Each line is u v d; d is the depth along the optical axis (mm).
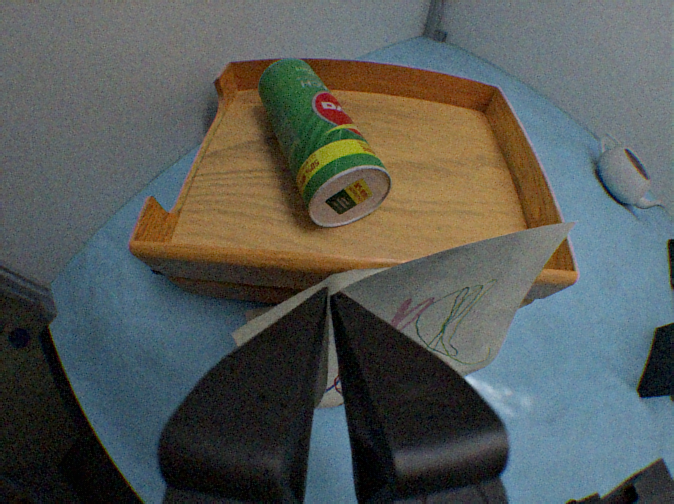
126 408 206
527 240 120
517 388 231
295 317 73
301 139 182
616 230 330
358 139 179
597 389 223
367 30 433
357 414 67
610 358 239
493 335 189
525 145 227
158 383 222
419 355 54
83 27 126
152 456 188
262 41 306
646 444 176
